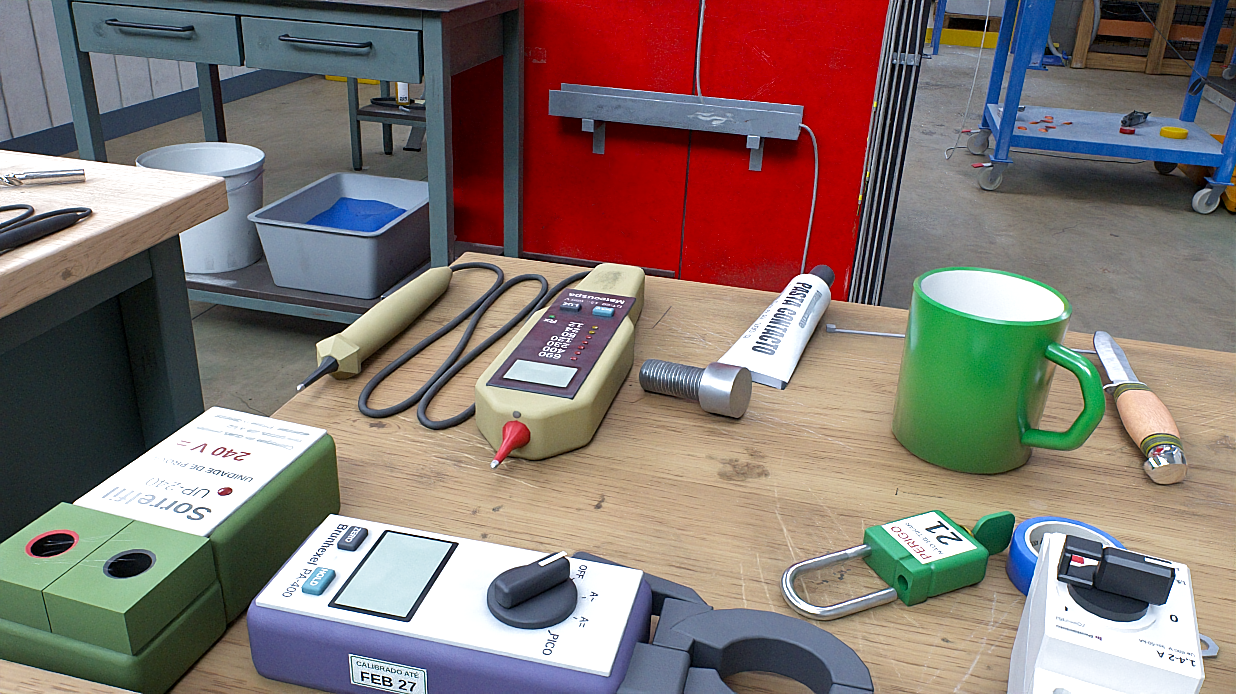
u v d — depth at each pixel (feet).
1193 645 1.007
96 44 6.946
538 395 1.769
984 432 1.744
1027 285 1.846
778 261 8.366
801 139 7.918
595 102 7.826
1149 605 1.052
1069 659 1.019
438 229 6.875
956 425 1.753
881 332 2.356
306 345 8.155
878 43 7.496
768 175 8.097
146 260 2.684
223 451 1.450
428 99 6.512
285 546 1.435
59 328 2.600
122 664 1.165
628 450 1.816
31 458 2.570
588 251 8.750
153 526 1.280
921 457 1.822
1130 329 9.273
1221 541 1.641
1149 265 10.950
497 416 1.738
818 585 1.489
